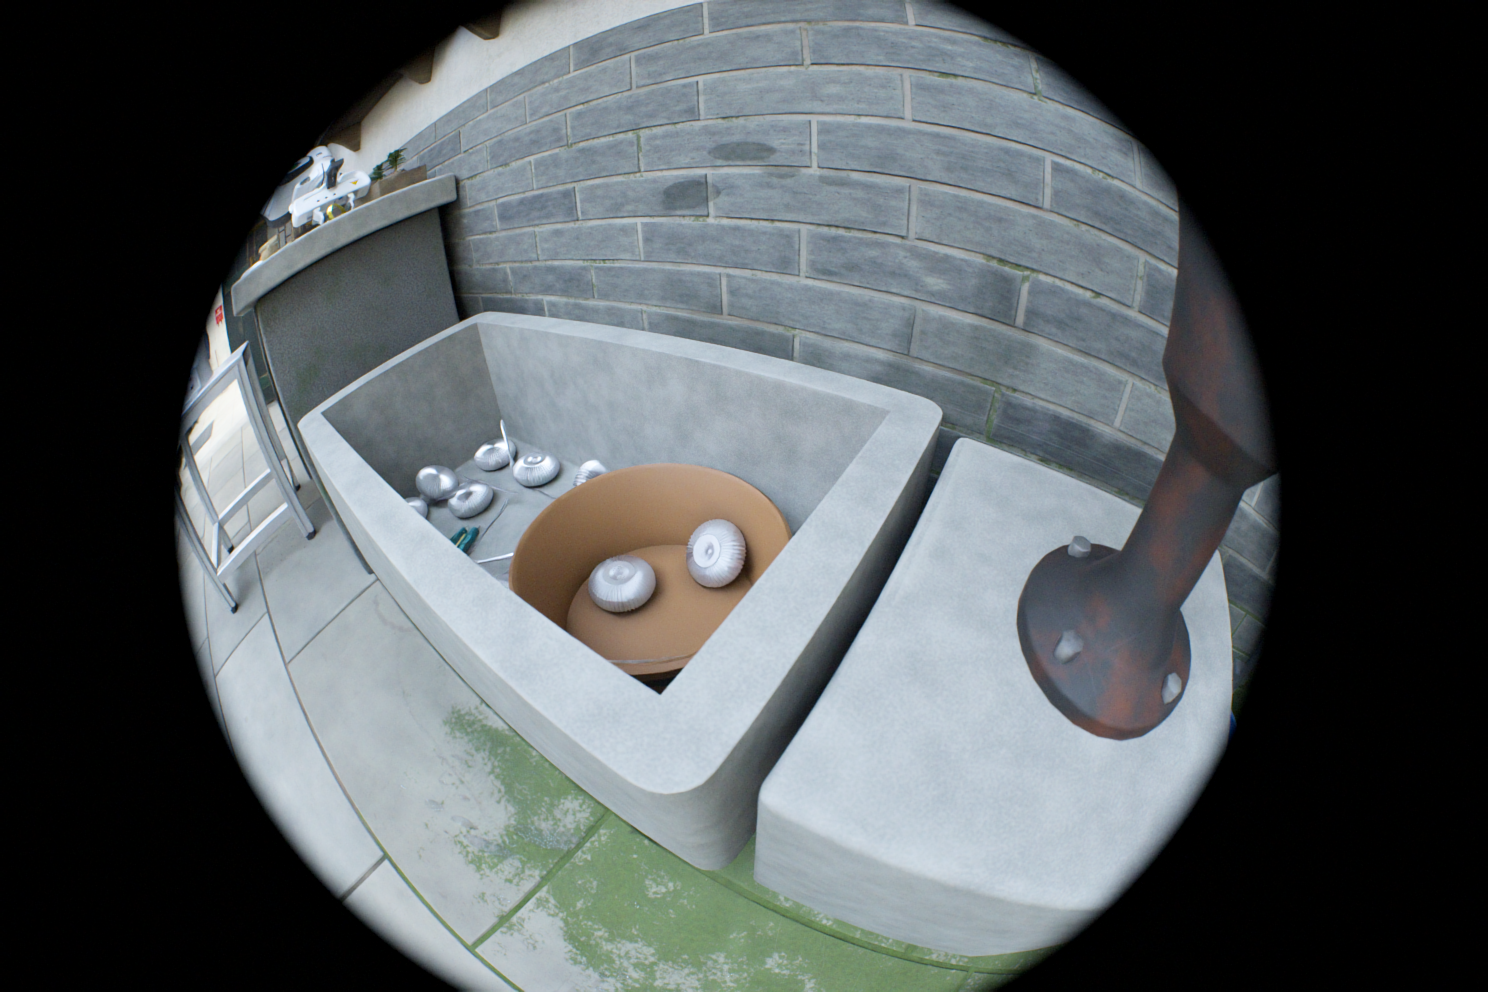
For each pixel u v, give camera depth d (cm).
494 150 64.0
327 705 65.9
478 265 86.0
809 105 38.5
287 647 74.7
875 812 20.6
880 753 23.1
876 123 36.5
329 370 70.0
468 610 30.2
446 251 89.5
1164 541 18.7
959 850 18.1
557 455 91.5
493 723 68.4
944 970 34.1
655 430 70.7
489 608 30.3
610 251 65.8
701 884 50.1
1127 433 39.2
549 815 57.2
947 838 18.7
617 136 52.5
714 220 54.4
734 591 64.1
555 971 36.9
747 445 62.3
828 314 54.0
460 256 87.5
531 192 66.6
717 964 40.2
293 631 78.6
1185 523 17.0
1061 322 38.3
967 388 49.2
